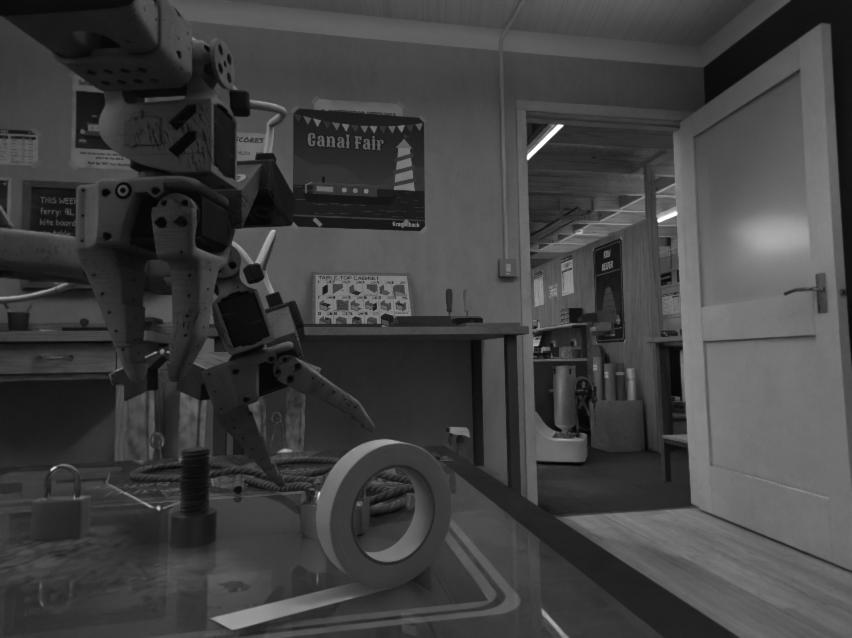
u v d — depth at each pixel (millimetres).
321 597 312
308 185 2698
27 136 2488
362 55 2796
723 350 2776
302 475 622
